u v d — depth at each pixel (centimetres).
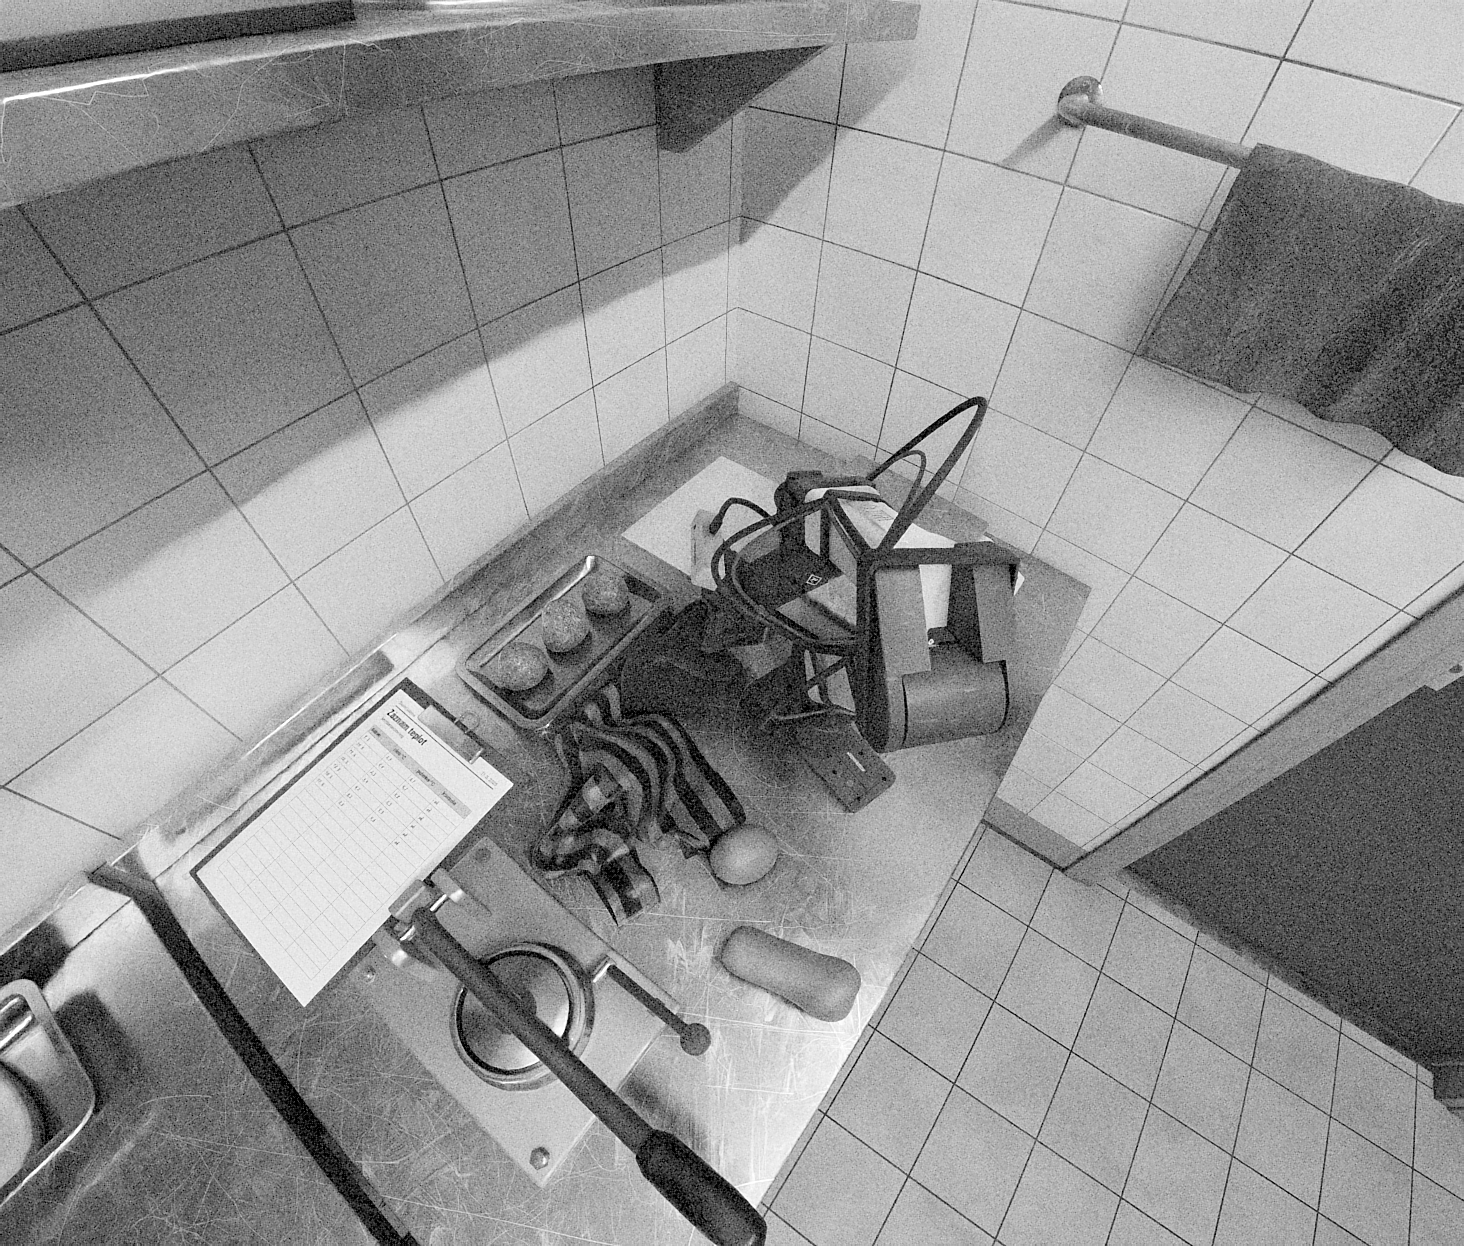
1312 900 117.7
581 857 59.7
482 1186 45.2
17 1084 44.3
